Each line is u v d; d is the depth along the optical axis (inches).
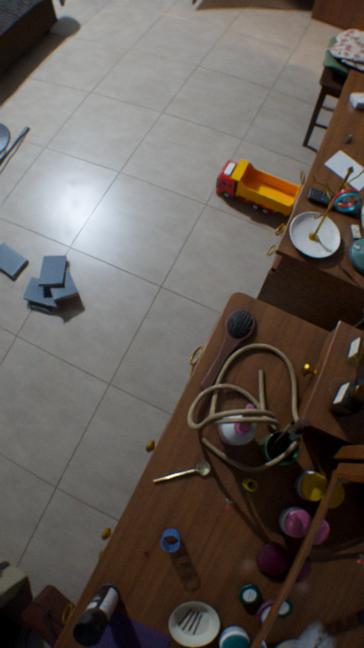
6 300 71.09
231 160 79.45
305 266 46.33
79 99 85.80
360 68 59.03
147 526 32.67
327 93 66.16
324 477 31.67
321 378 32.47
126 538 32.37
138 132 82.09
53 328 69.39
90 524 59.82
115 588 30.70
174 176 78.35
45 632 47.43
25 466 62.52
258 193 70.07
